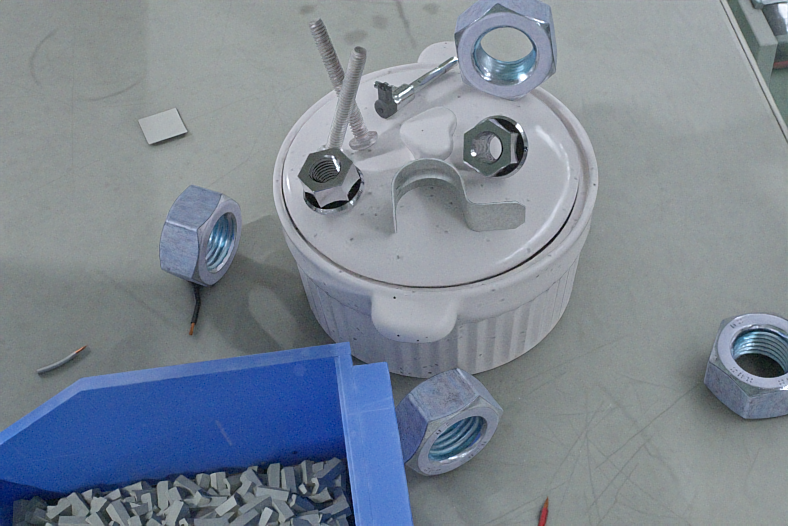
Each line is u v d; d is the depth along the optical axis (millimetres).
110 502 512
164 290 598
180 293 596
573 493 524
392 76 579
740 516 515
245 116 665
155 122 664
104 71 691
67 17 719
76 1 727
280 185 550
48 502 521
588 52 683
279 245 611
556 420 546
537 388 556
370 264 517
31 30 714
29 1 729
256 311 588
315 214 533
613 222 611
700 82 665
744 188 620
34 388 568
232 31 706
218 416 496
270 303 590
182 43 702
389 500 441
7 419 558
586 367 561
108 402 481
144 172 644
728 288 584
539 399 552
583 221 530
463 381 513
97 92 681
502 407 551
